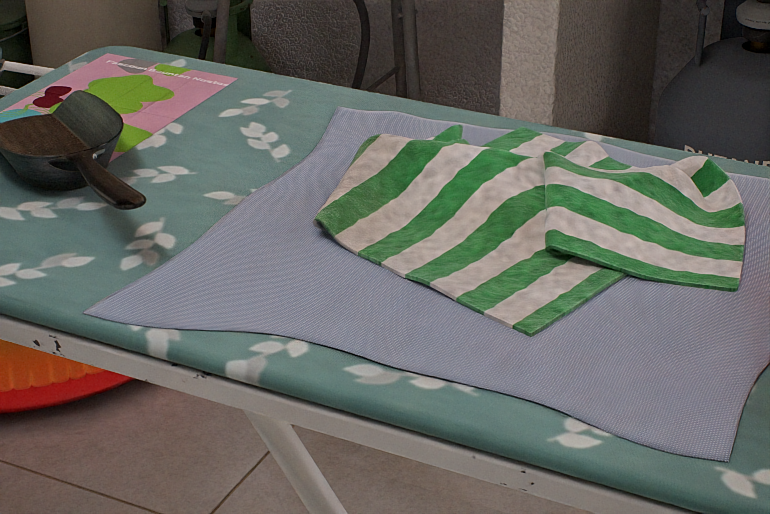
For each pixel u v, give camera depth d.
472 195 0.941
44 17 3.057
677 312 0.851
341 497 2.133
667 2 2.790
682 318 0.845
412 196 0.955
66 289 0.876
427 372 0.793
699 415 0.759
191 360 0.817
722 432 0.746
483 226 0.924
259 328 0.834
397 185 0.960
